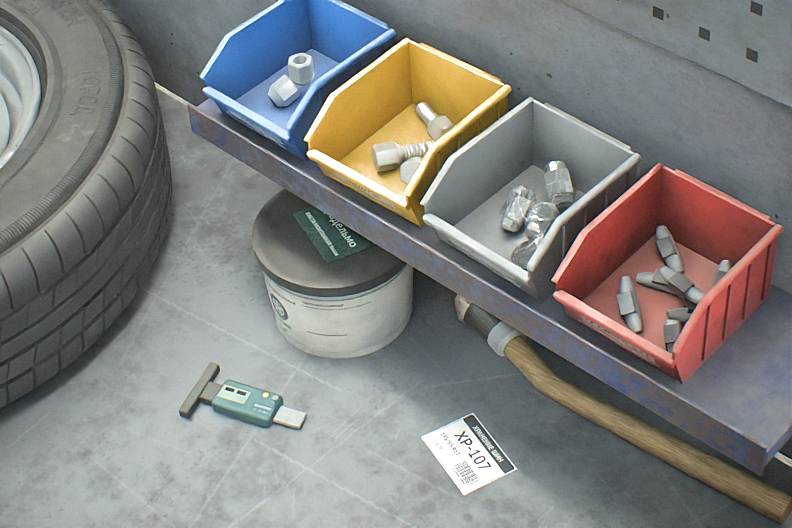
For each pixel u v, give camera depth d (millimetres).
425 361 1355
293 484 1263
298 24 1349
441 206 1163
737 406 1033
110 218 1334
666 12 1059
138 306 1436
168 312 1427
